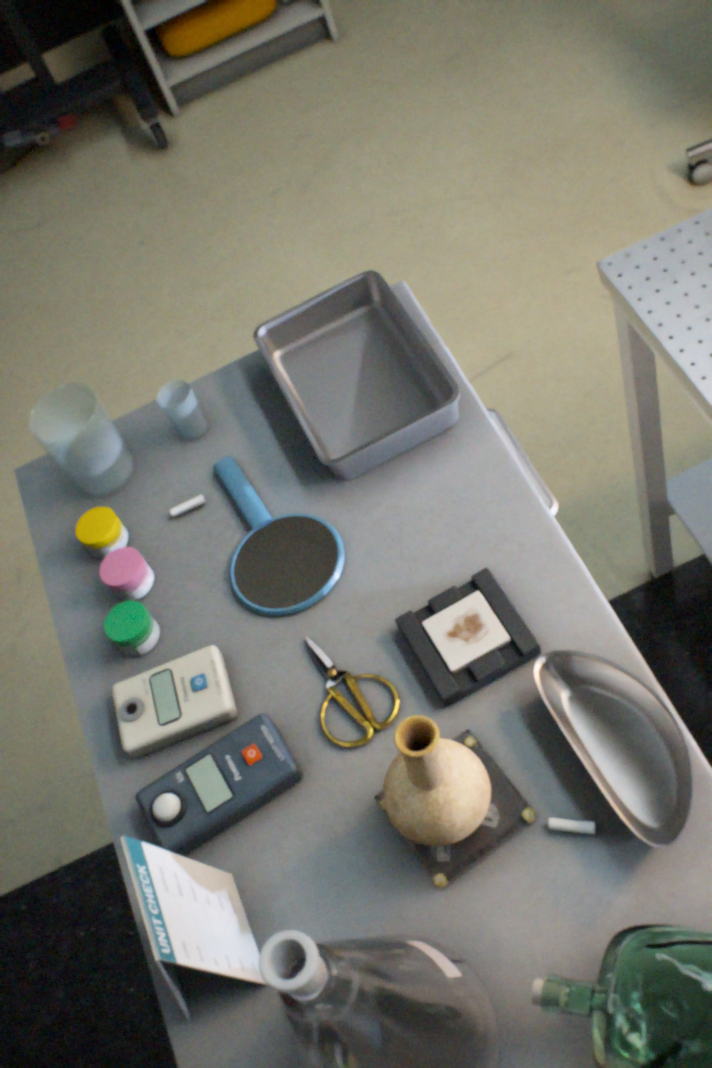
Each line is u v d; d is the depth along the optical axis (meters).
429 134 2.879
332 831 1.023
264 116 3.084
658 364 2.333
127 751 1.092
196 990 0.976
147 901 0.876
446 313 2.543
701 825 0.948
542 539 1.127
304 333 1.334
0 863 2.101
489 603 1.084
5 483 2.600
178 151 3.096
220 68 3.164
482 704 1.052
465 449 1.206
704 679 1.964
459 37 3.065
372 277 1.312
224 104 3.159
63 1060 1.881
